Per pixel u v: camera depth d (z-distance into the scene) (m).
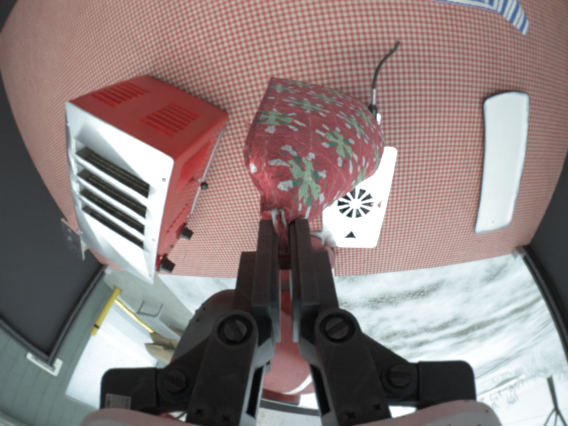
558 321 0.304
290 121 0.132
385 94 0.373
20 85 0.363
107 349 3.105
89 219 0.362
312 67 0.363
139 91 0.313
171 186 0.301
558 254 0.369
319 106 0.178
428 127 0.394
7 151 0.437
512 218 0.482
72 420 1.568
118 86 0.292
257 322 0.061
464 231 0.538
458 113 0.361
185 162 0.311
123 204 0.324
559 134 0.297
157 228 0.341
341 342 0.052
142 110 0.287
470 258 0.599
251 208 0.582
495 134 0.355
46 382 1.507
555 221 0.389
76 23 0.282
